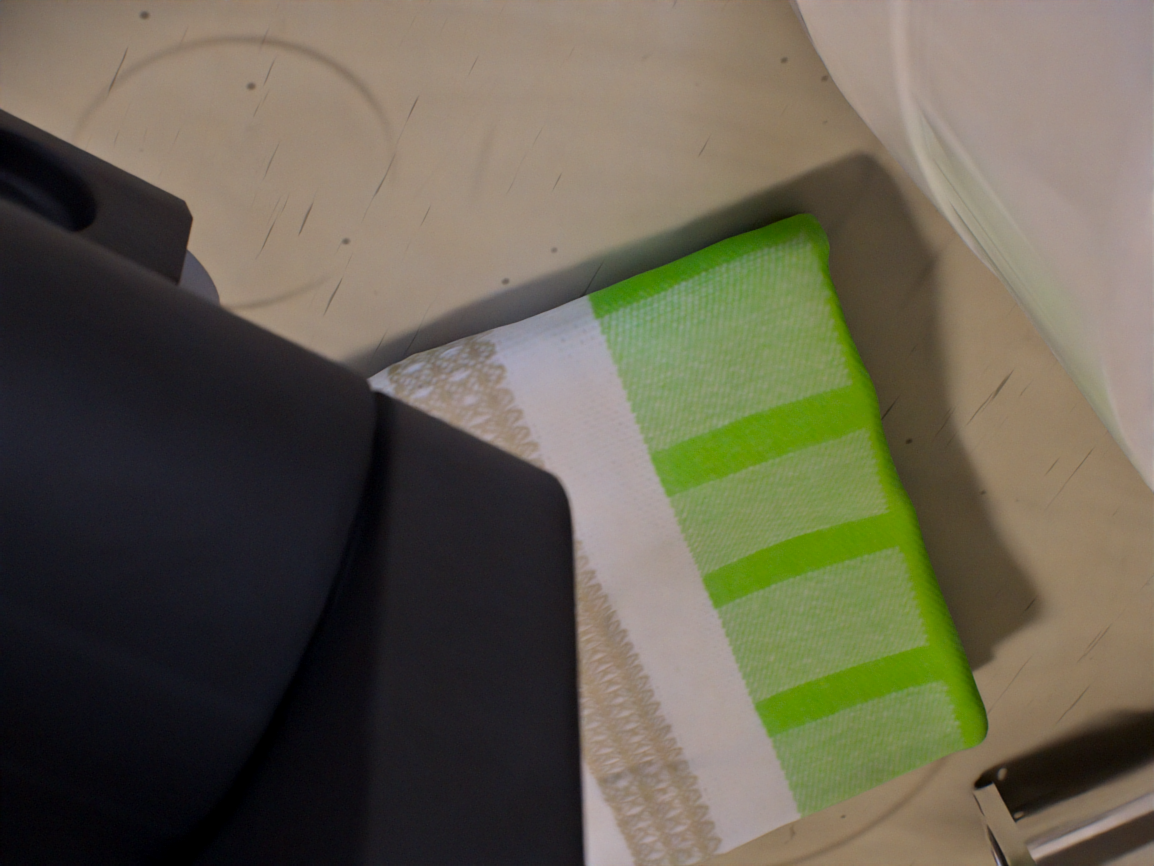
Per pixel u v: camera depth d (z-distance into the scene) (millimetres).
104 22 350
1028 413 463
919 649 479
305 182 380
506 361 401
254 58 361
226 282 391
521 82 376
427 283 402
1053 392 460
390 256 395
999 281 435
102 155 367
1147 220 257
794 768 494
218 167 374
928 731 495
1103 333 273
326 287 397
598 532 428
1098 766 560
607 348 401
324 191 382
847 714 490
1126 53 252
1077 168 266
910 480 469
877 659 480
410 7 361
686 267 401
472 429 406
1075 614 515
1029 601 507
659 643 465
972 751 543
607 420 411
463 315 409
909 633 475
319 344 406
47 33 349
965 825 565
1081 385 300
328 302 399
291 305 398
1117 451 478
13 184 87
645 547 435
